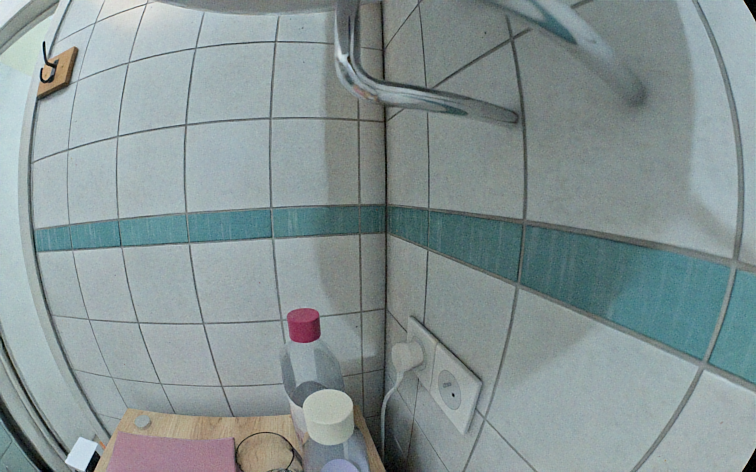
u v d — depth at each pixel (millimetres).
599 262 110
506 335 188
